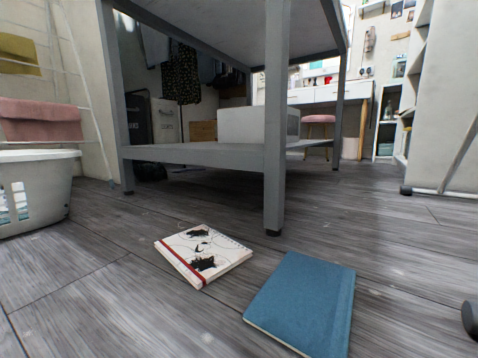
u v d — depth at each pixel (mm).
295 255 453
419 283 377
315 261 430
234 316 310
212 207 781
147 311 322
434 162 1003
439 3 913
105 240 541
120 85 873
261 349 263
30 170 570
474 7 859
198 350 263
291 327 285
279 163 504
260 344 269
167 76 1774
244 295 350
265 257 458
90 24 1055
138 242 529
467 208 746
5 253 494
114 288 371
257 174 1415
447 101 946
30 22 1191
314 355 249
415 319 306
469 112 917
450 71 927
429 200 834
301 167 1690
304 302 326
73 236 567
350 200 842
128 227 616
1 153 693
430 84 967
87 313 322
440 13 916
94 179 1314
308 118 2022
